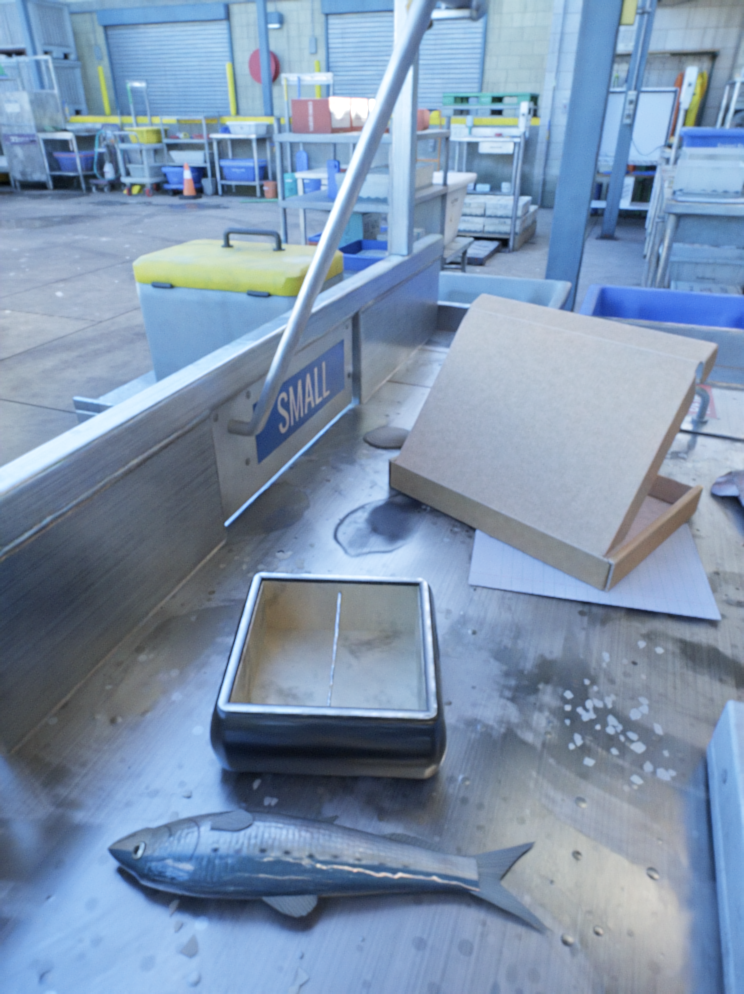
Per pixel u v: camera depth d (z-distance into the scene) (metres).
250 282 1.372
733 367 0.914
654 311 1.483
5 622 0.337
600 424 0.493
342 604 0.422
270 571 0.500
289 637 0.431
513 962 0.274
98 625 0.406
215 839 0.294
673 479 0.578
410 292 0.878
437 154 9.391
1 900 0.292
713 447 0.697
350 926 0.285
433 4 0.337
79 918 0.286
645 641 0.441
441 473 0.565
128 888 0.297
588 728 0.378
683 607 0.466
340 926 0.285
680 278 3.986
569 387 0.515
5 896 0.293
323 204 3.049
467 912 0.291
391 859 0.297
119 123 10.877
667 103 7.308
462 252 4.543
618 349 0.499
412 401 0.791
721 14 7.569
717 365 0.920
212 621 0.450
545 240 6.880
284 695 0.389
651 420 0.472
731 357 0.910
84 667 0.401
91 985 0.264
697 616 0.464
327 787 0.343
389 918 0.288
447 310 1.025
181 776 0.347
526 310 0.561
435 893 0.298
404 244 0.833
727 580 0.500
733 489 0.600
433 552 0.525
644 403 0.478
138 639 0.434
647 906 0.294
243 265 1.386
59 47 13.349
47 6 12.922
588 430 0.498
